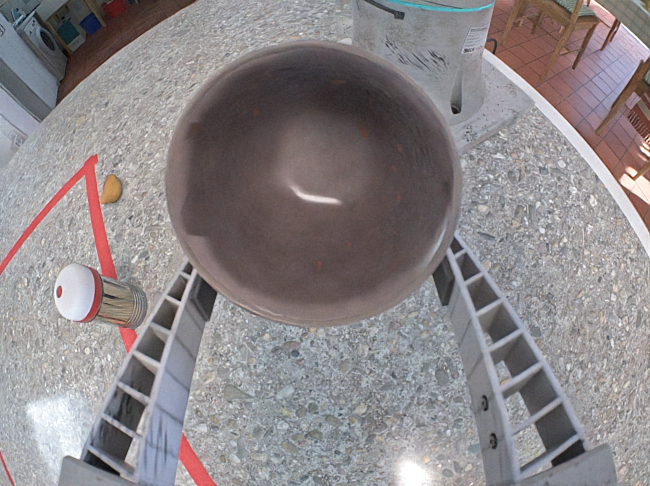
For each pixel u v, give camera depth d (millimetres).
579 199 243
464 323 70
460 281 74
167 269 272
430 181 84
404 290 82
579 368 196
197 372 239
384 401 216
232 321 250
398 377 221
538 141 268
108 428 53
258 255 105
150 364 65
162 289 267
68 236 307
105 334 260
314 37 352
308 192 132
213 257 88
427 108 63
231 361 239
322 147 124
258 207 120
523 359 60
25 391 247
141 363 69
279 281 100
